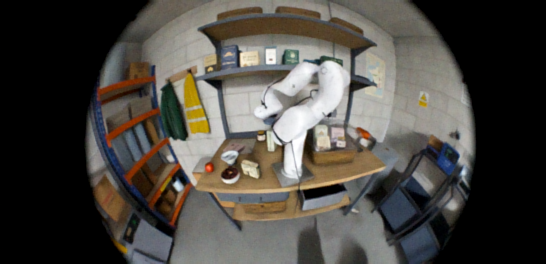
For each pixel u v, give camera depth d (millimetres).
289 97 991
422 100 523
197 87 811
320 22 392
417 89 554
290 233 966
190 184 1375
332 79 254
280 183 569
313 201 951
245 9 322
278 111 561
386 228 701
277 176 607
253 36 657
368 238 699
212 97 896
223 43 646
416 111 670
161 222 680
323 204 1020
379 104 1083
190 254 508
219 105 899
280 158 780
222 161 738
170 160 1170
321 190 1155
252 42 689
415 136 742
